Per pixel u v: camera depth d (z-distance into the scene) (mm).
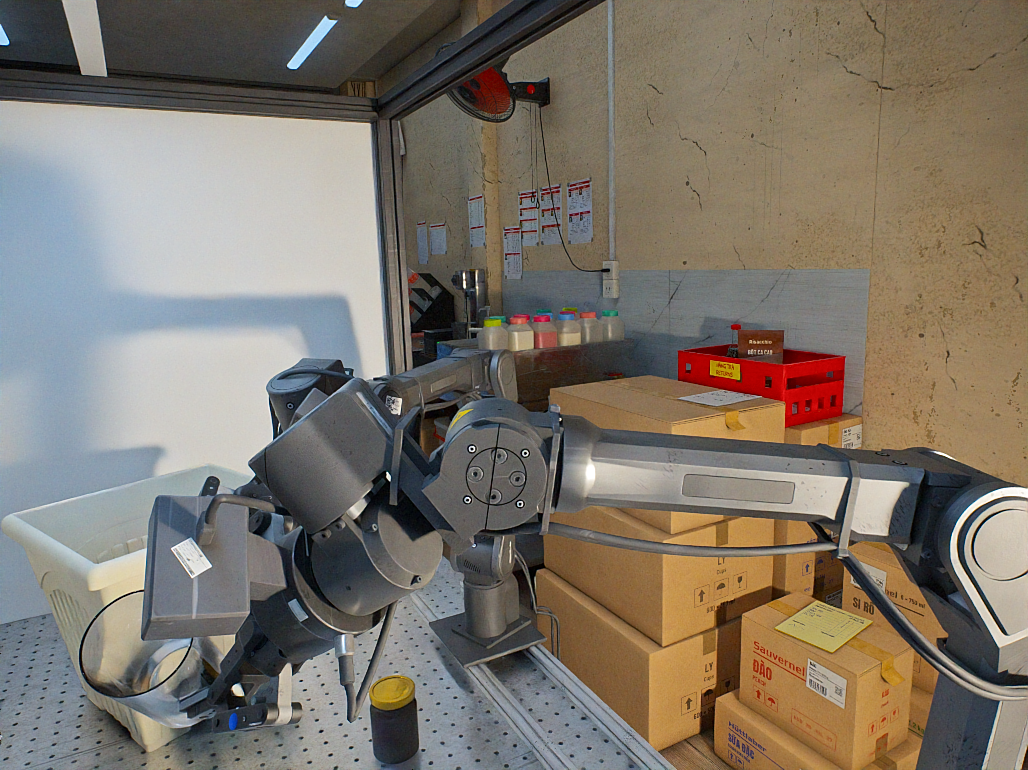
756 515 382
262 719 403
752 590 2027
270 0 3718
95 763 848
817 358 2263
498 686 941
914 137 1959
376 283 1419
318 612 385
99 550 1003
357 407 359
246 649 426
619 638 1969
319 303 1371
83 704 965
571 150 3419
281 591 389
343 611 390
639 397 2129
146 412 1254
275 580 379
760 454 380
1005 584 370
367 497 383
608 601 2076
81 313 1185
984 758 410
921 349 2011
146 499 1059
